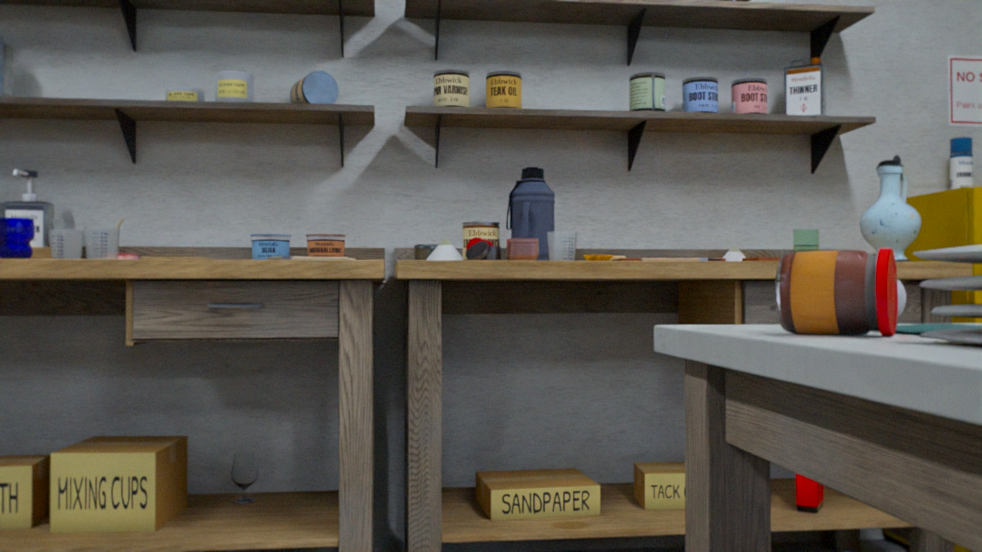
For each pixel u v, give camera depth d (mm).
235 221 2700
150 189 2672
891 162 2396
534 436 2797
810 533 2899
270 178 2714
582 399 2817
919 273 2291
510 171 2801
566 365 2813
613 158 2841
